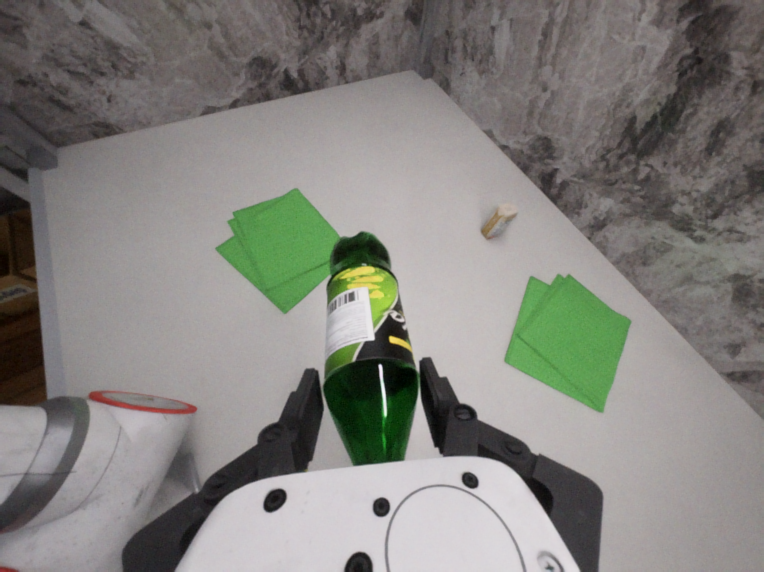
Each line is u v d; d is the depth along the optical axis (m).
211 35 0.668
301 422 0.117
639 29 0.497
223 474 0.095
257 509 0.073
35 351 1.211
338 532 0.064
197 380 0.503
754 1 0.388
